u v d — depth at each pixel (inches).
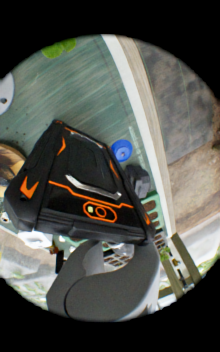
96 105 9.27
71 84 8.12
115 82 8.51
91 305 2.47
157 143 13.53
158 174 14.97
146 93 10.29
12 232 16.73
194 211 90.04
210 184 73.19
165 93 37.63
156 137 13.06
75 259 4.28
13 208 2.52
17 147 9.90
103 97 9.01
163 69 33.01
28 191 3.01
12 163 9.43
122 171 7.95
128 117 10.22
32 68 6.98
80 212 3.48
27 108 8.43
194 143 51.61
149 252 4.43
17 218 2.50
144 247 4.90
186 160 56.96
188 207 83.90
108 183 5.64
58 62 7.14
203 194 78.33
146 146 12.37
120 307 2.35
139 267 3.59
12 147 9.85
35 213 2.68
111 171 6.98
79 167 5.37
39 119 9.07
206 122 46.22
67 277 3.42
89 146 8.02
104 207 4.21
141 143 11.89
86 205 3.82
